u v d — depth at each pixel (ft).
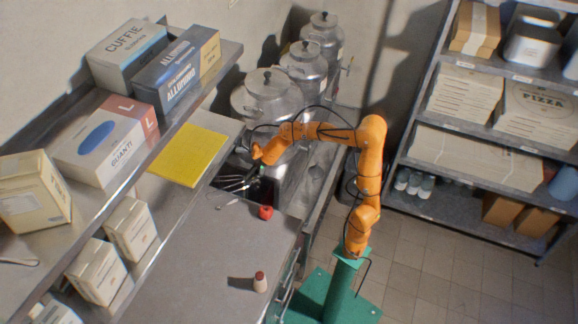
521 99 7.121
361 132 4.351
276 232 6.141
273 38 8.252
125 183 3.074
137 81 3.404
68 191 2.993
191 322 5.196
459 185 9.411
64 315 3.046
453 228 9.688
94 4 3.498
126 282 3.761
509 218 8.823
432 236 9.524
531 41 5.938
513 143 7.093
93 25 3.565
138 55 3.673
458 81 6.922
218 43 4.066
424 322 8.147
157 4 4.334
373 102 9.670
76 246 2.739
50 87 3.330
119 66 3.486
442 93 7.197
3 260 2.601
